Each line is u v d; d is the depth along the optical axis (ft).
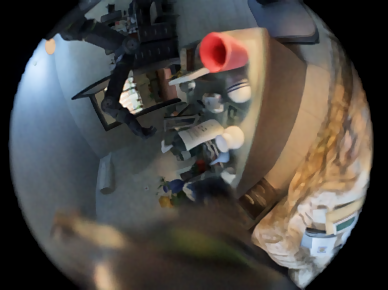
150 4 2.474
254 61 0.675
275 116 1.174
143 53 4.893
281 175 3.265
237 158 1.553
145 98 13.913
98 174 6.962
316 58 0.735
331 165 0.836
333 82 0.623
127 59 1.073
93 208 4.521
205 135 1.469
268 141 1.493
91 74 4.608
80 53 3.050
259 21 0.997
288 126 1.859
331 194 0.574
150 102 14.599
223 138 1.137
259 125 1.042
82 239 2.132
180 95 9.139
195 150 2.895
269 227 1.977
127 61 1.084
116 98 1.114
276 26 0.799
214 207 0.222
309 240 0.762
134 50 1.074
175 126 2.321
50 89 2.239
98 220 4.147
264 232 2.108
